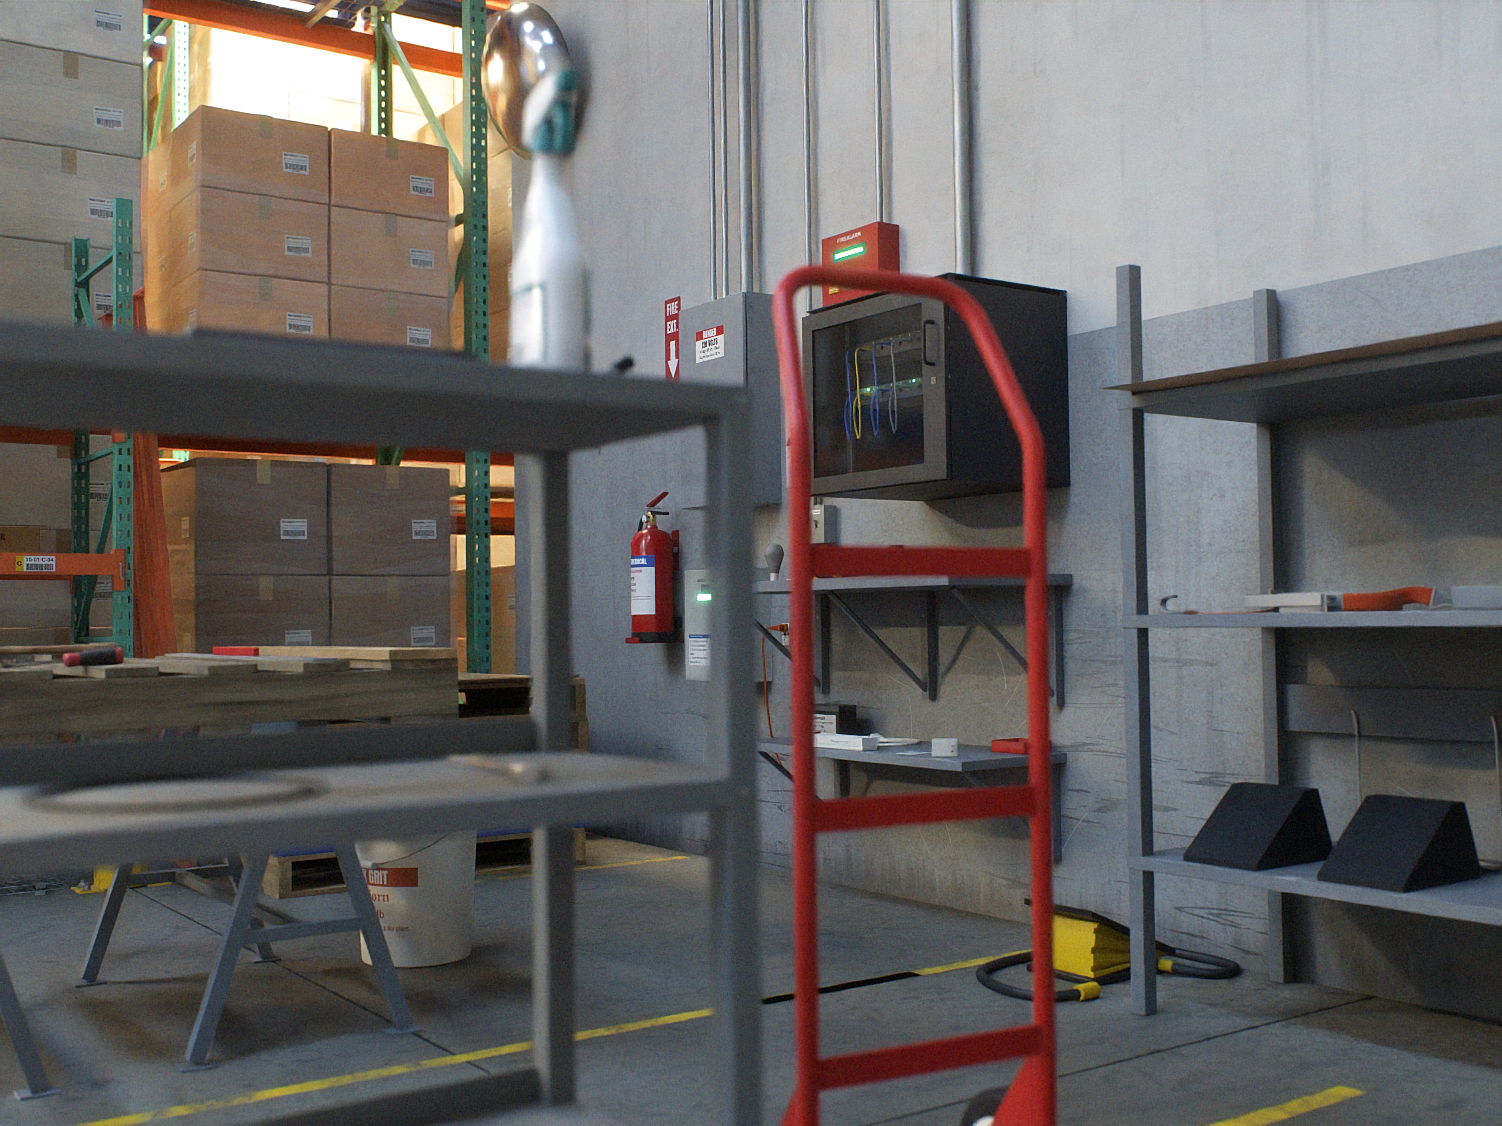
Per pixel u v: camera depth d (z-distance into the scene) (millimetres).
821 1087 1710
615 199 5823
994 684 4175
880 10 4584
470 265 6465
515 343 1391
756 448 4909
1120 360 3180
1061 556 3982
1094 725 3887
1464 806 2796
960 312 1941
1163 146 3726
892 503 4521
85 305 5299
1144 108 3774
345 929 3002
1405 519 3207
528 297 1360
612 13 5853
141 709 2723
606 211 5877
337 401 1249
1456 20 3126
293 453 7023
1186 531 3661
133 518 5187
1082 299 3932
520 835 5034
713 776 1356
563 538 1643
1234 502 3552
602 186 5903
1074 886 3937
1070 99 3970
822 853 4774
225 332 1391
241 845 1109
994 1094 1980
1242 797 3104
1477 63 3090
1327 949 3347
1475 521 3085
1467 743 3095
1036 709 1857
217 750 1456
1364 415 3286
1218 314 3592
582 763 1498
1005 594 4144
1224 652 3571
